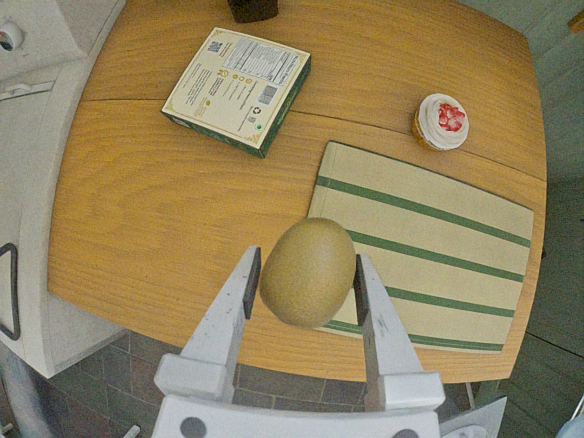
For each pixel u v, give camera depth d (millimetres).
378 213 299
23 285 294
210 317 91
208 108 276
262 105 274
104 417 1197
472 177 304
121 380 1204
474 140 305
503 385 976
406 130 307
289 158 310
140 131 316
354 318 296
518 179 302
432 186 299
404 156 307
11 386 1223
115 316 309
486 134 305
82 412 1201
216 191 310
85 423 1199
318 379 1182
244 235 308
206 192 311
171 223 311
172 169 313
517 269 291
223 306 95
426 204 298
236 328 91
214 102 276
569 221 809
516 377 908
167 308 308
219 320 90
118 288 310
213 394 65
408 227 298
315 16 316
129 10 326
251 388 1188
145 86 318
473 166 304
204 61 278
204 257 308
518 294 291
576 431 291
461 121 258
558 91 399
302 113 311
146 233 311
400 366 76
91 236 313
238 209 309
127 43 323
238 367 1194
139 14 324
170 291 308
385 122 308
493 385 1045
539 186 300
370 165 302
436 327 293
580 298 668
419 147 306
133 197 313
